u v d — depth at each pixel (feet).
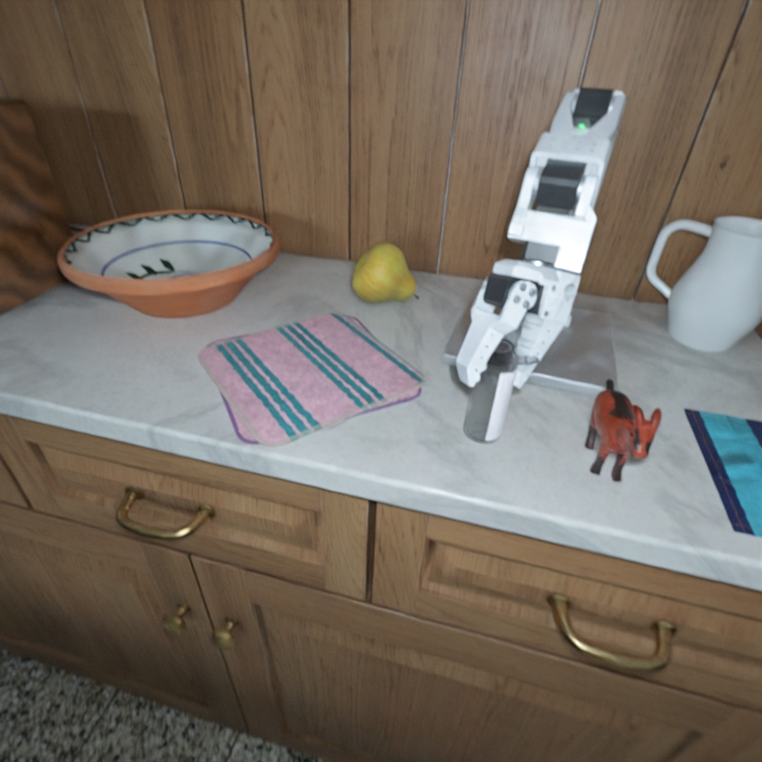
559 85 1.874
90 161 2.598
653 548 1.175
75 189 2.725
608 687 1.674
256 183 2.424
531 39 1.816
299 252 2.582
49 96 2.448
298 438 1.403
